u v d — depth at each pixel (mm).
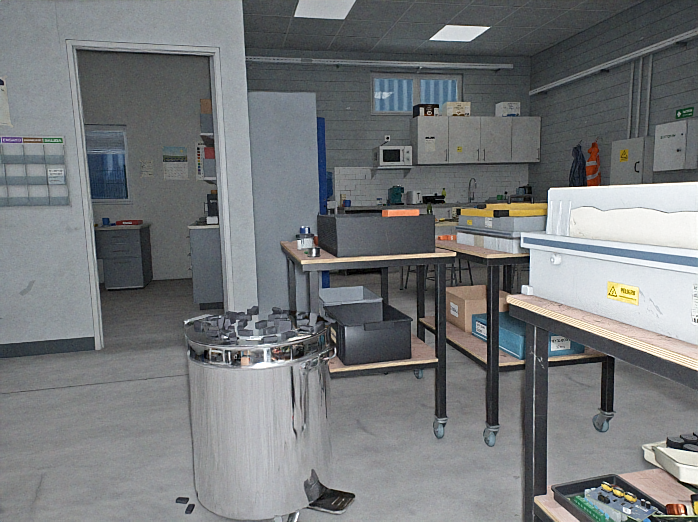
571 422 2318
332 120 7093
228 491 1513
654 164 5328
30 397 2798
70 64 3406
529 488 1158
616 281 900
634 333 825
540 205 2154
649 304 834
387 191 7366
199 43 3559
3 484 1946
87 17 3398
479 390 2708
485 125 7243
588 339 903
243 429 1478
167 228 6784
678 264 761
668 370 745
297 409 1517
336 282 6247
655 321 825
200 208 6845
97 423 2438
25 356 3551
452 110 7166
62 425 2432
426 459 2018
